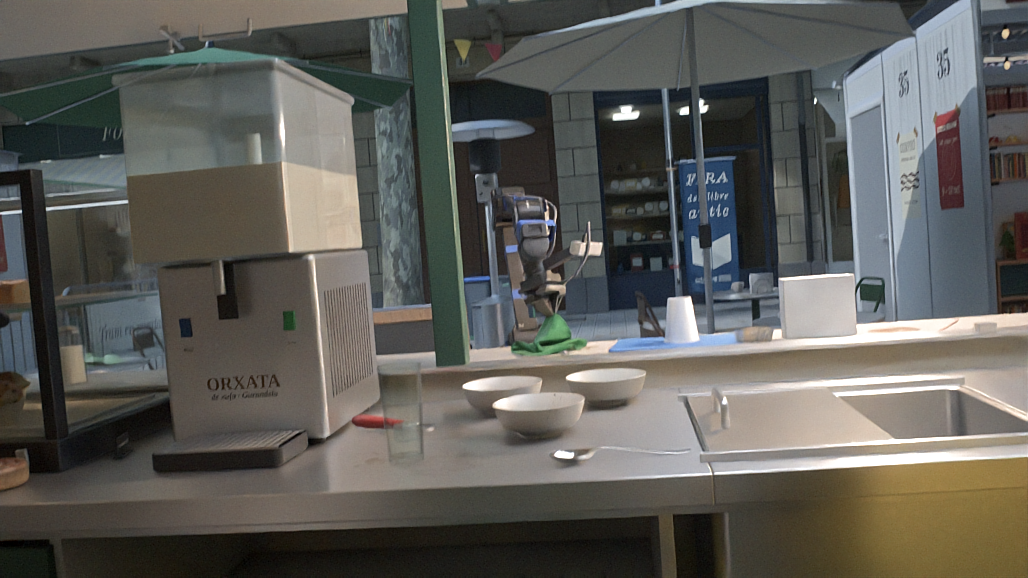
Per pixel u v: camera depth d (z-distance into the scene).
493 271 7.068
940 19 5.651
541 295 2.000
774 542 1.182
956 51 5.440
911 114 6.353
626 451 1.259
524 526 1.805
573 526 1.795
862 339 1.720
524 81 5.811
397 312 3.694
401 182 11.575
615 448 1.219
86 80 5.223
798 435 1.232
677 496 1.119
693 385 1.755
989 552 1.154
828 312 1.895
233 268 1.404
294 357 1.438
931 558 1.162
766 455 1.156
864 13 4.711
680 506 1.120
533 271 2.017
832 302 1.894
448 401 1.770
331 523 1.197
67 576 1.246
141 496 1.207
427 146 1.780
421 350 3.677
